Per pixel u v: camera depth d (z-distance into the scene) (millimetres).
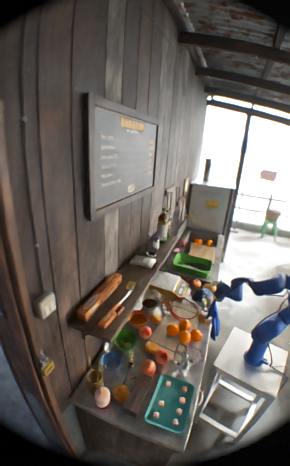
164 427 826
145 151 1240
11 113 465
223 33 1387
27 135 521
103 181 880
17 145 501
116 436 960
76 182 744
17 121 485
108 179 914
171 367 1128
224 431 1288
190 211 3061
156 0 991
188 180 2760
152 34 1045
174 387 1015
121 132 940
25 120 505
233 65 1963
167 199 1869
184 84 1814
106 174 892
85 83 677
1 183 479
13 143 490
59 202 685
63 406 903
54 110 586
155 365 1136
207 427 1427
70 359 908
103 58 730
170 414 886
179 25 1333
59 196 679
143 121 1134
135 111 1001
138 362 1149
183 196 2726
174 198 2256
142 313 1445
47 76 532
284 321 1021
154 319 1445
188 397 966
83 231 838
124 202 1078
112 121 855
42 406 871
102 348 1219
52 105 574
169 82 1441
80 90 663
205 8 1096
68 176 701
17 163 513
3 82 425
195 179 3270
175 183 2169
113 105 817
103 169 863
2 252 545
